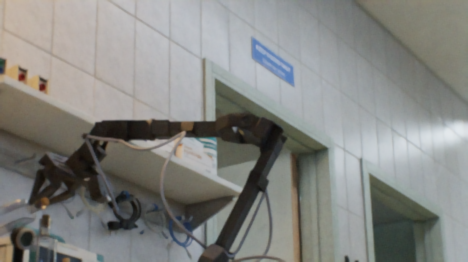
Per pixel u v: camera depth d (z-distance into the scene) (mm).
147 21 3487
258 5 4253
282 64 4325
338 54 4895
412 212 5500
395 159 5257
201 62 3748
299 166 4592
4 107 2596
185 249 3396
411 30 5558
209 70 3760
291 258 4410
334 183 4512
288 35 4447
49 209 2847
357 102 4972
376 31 5408
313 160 4546
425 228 5643
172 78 3549
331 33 4870
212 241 3530
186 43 3681
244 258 1829
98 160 1997
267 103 4111
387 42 5519
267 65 4200
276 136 1897
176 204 3406
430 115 5892
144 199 3252
